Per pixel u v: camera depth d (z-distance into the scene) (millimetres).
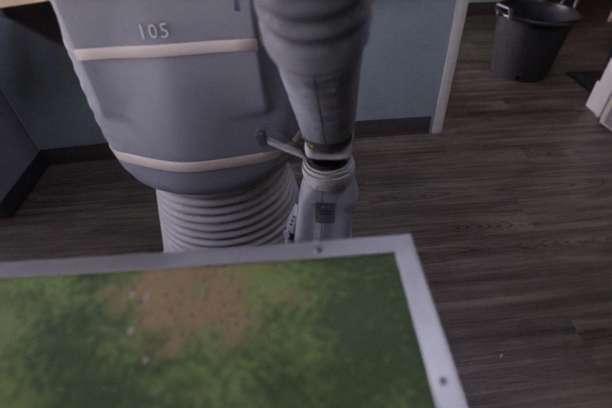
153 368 221
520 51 2170
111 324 245
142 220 1604
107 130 760
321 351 223
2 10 1173
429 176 1691
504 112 2054
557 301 1188
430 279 1293
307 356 221
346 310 242
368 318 237
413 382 205
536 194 1561
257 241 911
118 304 256
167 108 677
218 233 878
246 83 652
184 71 637
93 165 1936
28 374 221
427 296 244
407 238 281
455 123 1997
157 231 1550
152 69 639
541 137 1860
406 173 1717
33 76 1631
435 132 1934
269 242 934
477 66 2505
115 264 281
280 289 258
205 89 658
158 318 246
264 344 229
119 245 1506
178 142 712
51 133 1845
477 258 1342
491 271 1296
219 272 271
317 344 227
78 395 210
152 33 600
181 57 623
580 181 1602
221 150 725
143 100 681
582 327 1115
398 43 1616
